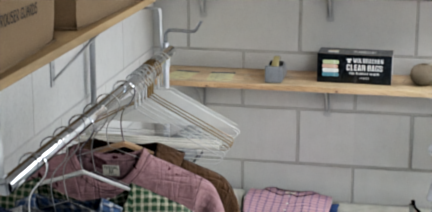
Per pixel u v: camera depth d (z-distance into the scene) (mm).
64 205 1827
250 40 3596
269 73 3382
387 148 3596
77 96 2820
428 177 3594
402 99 3547
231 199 2145
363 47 3529
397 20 3486
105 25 2126
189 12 3617
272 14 3560
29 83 2449
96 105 1948
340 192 3666
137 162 2029
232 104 3667
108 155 2059
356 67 3369
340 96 3585
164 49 2506
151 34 3623
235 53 3617
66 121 2736
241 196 3634
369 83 3373
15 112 2368
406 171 3604
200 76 3480
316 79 3444
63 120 2711
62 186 2076
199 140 2395
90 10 2090
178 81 3415
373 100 3566
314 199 3480
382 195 3640
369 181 3636
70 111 2766
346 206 3626
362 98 3572
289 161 3677
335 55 3376
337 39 3539
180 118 2332
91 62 2864
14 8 1675
